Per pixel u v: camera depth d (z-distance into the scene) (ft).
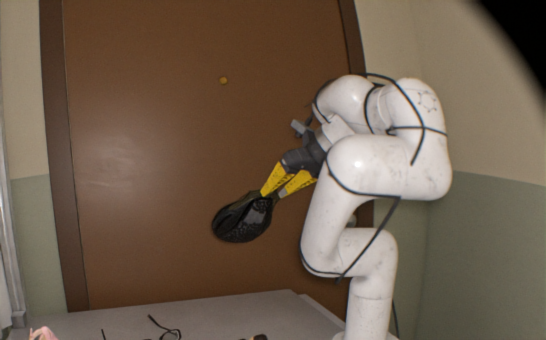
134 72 3.304
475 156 2.999
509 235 2.728
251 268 4.065
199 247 3.940
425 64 3.306
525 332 2.595
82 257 3.832
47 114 3.334
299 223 3.948
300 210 3.902
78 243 3.780
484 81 2.480
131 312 3.546
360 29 3.247
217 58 3.310
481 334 3.298
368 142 1.225
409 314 4.518
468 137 3.025
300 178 2.439
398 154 1.196
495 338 3.063
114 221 3.776
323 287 4.221
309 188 3.830
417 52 3.341
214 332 3.010
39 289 3.953
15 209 3.661
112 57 3.231
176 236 3.882
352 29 3.199
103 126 3.460
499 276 2.955
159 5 3.068
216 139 3.593
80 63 3.222
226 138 3.597
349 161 1.256
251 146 3.641
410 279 4.345
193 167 3.669
